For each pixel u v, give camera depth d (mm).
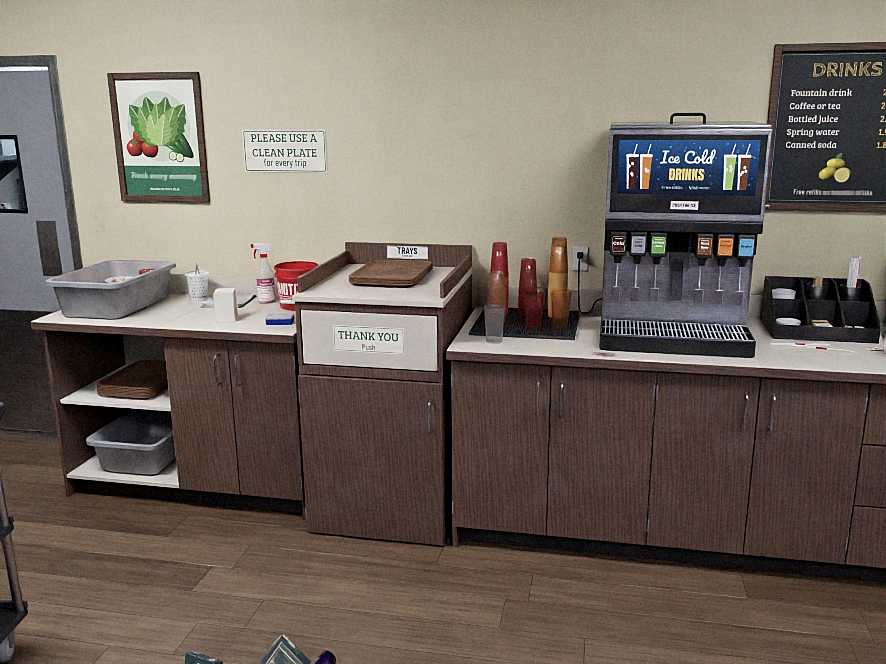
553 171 3681
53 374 3811
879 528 3080
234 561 3398
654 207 3089
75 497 3962
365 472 3464
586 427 3210
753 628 2942
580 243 3742
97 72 3998
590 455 3238
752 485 3136
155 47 3904
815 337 3285
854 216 3476
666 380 3095
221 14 3798
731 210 3035
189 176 4040
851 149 3405
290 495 3688
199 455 3730
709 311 3291
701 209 3056
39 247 4368
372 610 3064
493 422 3284
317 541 3548
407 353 3303
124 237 4208
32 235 4358
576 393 3181
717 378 3054
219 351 3566
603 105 3563
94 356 4110
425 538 3490
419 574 3294
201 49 3861
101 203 4183
